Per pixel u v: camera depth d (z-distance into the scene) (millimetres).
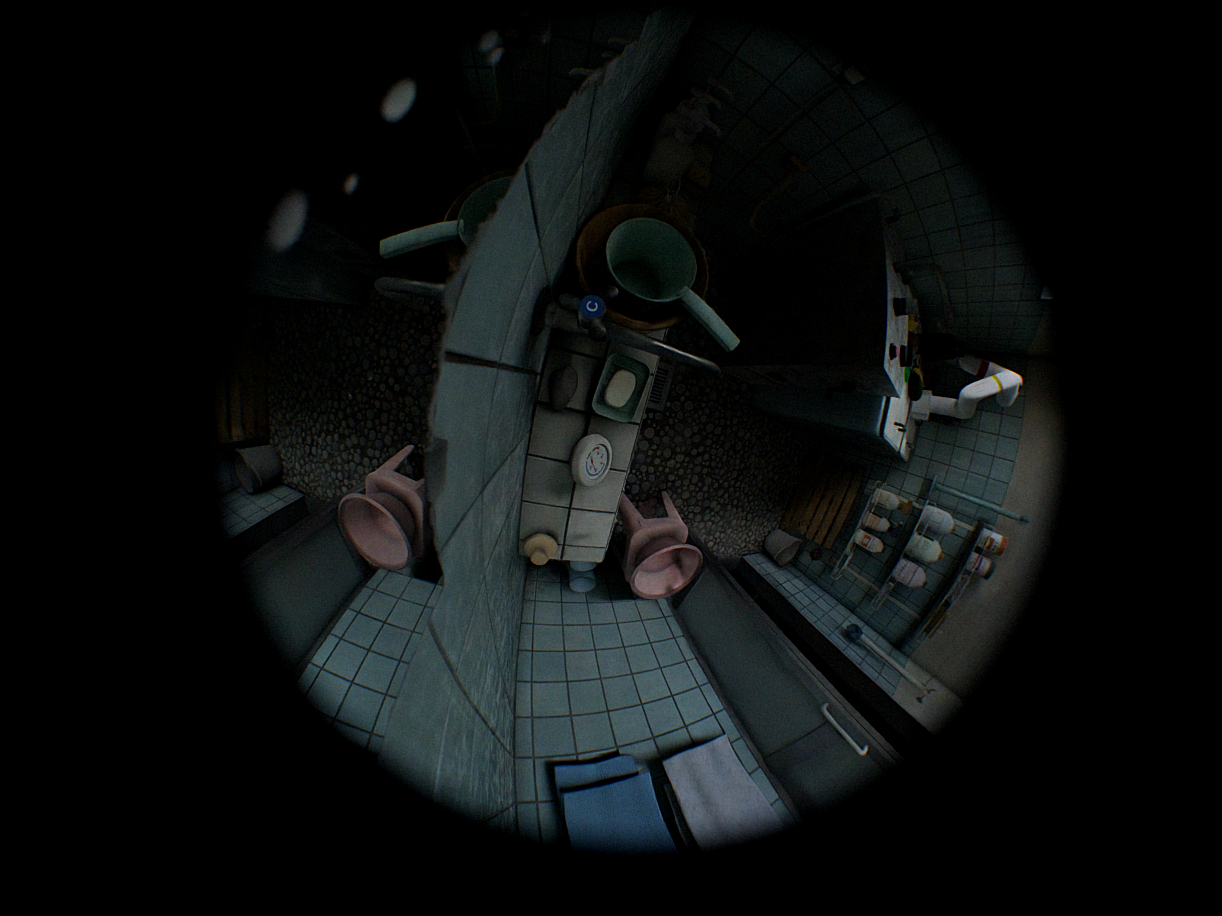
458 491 109
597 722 303
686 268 304
